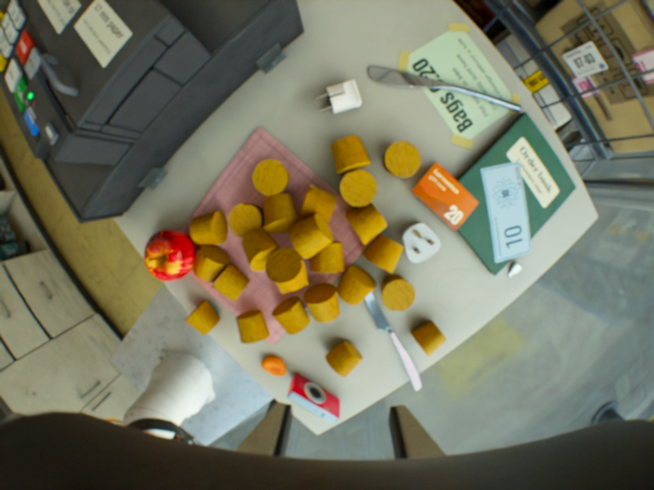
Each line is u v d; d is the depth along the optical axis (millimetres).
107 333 1369
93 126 226
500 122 369
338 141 357
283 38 339
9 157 1356
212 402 703
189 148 406
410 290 389
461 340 440
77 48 192
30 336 954
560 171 362
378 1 345
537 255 404
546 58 377
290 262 347
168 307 653
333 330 448
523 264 408
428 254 396
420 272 422
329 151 396
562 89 396
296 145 397
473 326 434
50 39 237
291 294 437
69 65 196
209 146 404
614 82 271
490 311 427
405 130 383
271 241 367
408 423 78
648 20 176
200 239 388
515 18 366
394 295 391
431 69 362
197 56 260
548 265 405
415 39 354
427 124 379
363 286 380
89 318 1319
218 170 410
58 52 193
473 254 411
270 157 399
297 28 338
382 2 345
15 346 859
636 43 210
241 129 397
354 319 442
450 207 386
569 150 863
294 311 397
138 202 428
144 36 189
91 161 263
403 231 405
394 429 78
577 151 849
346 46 364
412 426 77
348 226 411
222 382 686
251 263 359
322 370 464
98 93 201
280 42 344
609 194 559
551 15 308
